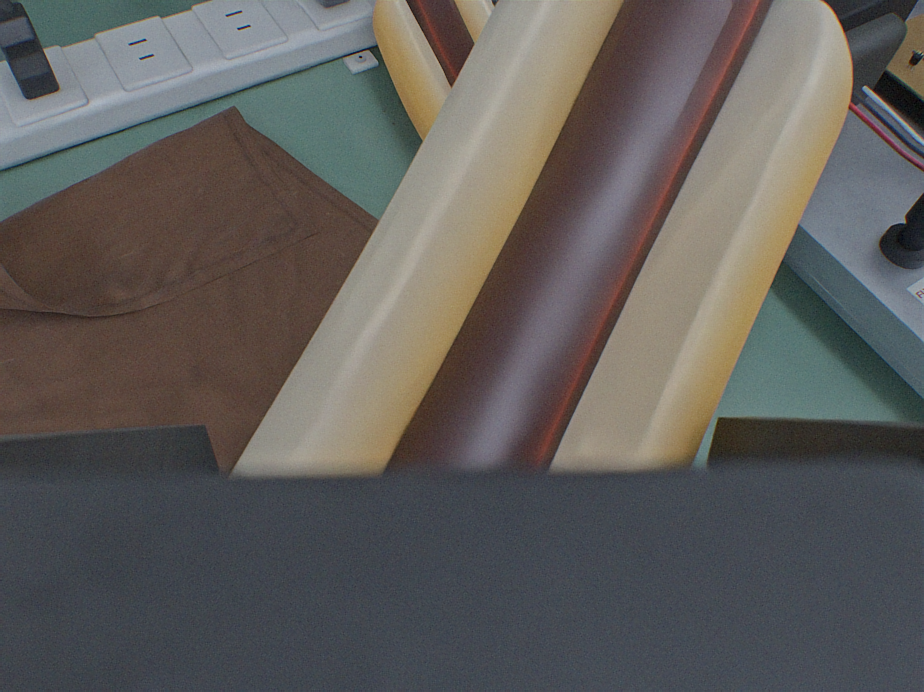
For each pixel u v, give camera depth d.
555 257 0.118
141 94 0.364
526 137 0.122
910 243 0.338
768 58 0.124
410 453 0.110
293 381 0.114
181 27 0.387
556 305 0.116
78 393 0.295
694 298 0.115
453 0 0.380
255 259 0.338
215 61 0.376
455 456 0.108
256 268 0.337
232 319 0.322
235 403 0.302
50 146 0.358
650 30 0.121
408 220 0.118
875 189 0.369
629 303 0.123
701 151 0.126
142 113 0.372
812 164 0.121
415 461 0.109
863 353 0.340
